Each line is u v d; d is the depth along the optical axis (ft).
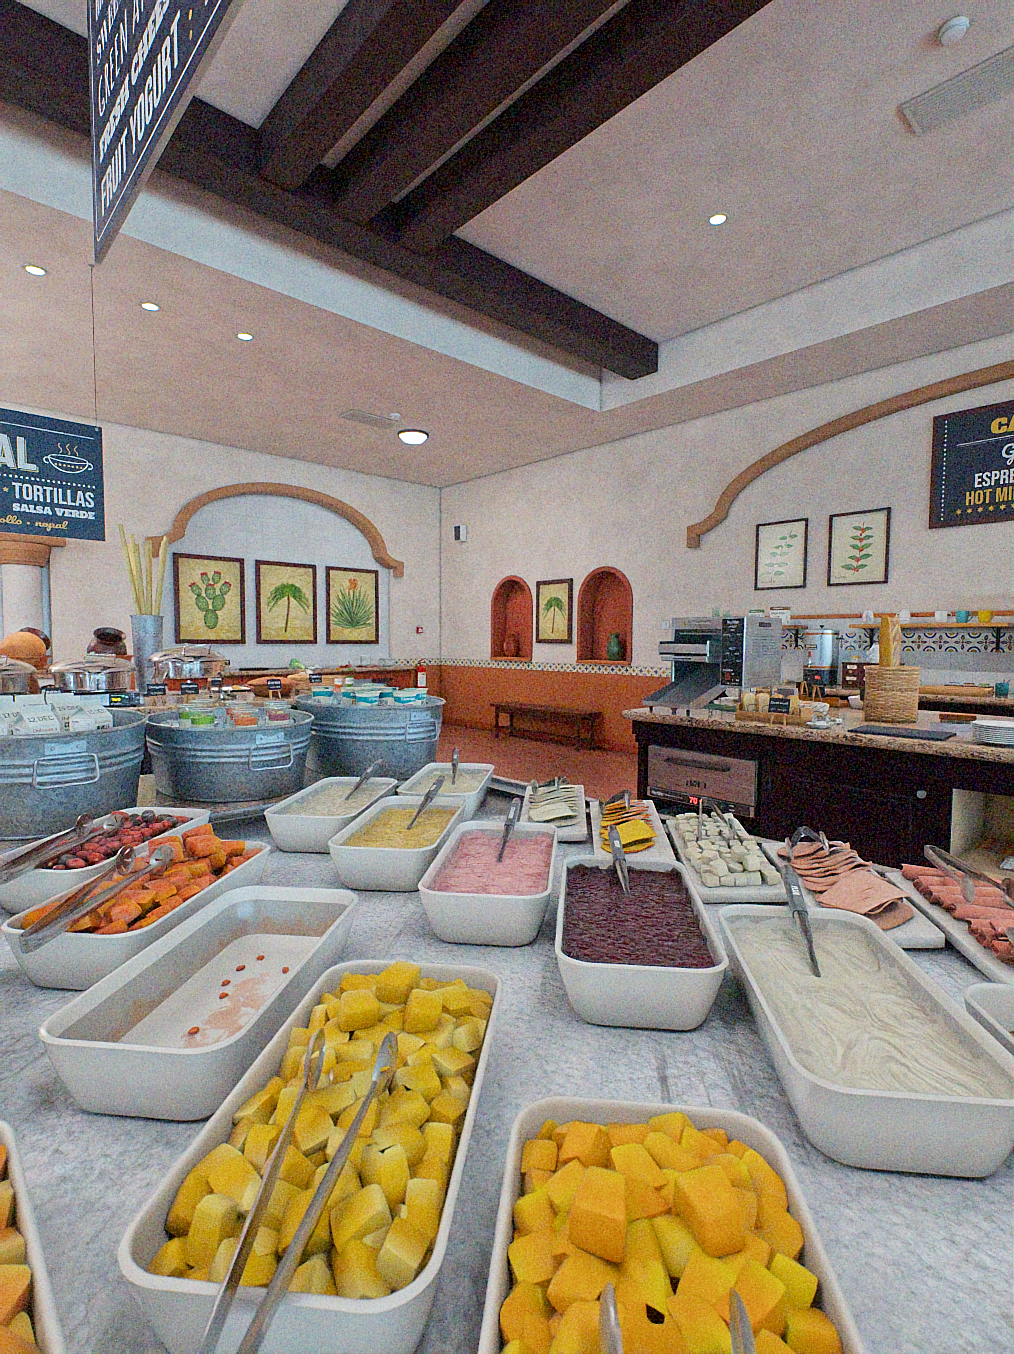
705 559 22.114
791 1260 1.083
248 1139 1.347
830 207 13.601
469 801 4.435
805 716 9.775
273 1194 1.209
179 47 2.751
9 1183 1.256
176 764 4.985
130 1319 1.236
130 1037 2.022
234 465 25.862
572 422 22.695
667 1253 1.101
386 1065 1.454
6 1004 2.290
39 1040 2.087
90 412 21.979
